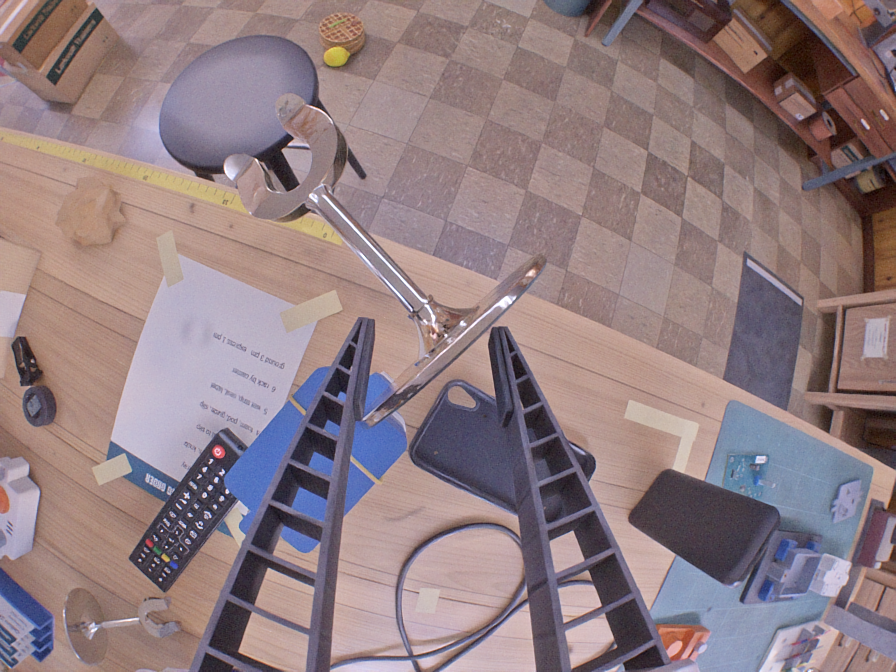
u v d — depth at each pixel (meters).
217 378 0.276
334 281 0.295
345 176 1.190
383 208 1.205
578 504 0.076
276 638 0.269
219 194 0.282
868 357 1.174
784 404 1.453
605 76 1.379
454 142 1.253
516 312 0.317
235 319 0.281
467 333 0.083
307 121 0.112
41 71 0.755
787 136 1.593
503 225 1.264
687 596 0.333
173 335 0.271
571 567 0.061
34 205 0.245
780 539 0.349
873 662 0.581
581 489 0.075
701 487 0.271
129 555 0.251
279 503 0.064
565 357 0.322
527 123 1.302
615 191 1.344
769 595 0.330
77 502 0.244
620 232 1.336
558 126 1.322
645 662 0.050
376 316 0.299
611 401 0.327
